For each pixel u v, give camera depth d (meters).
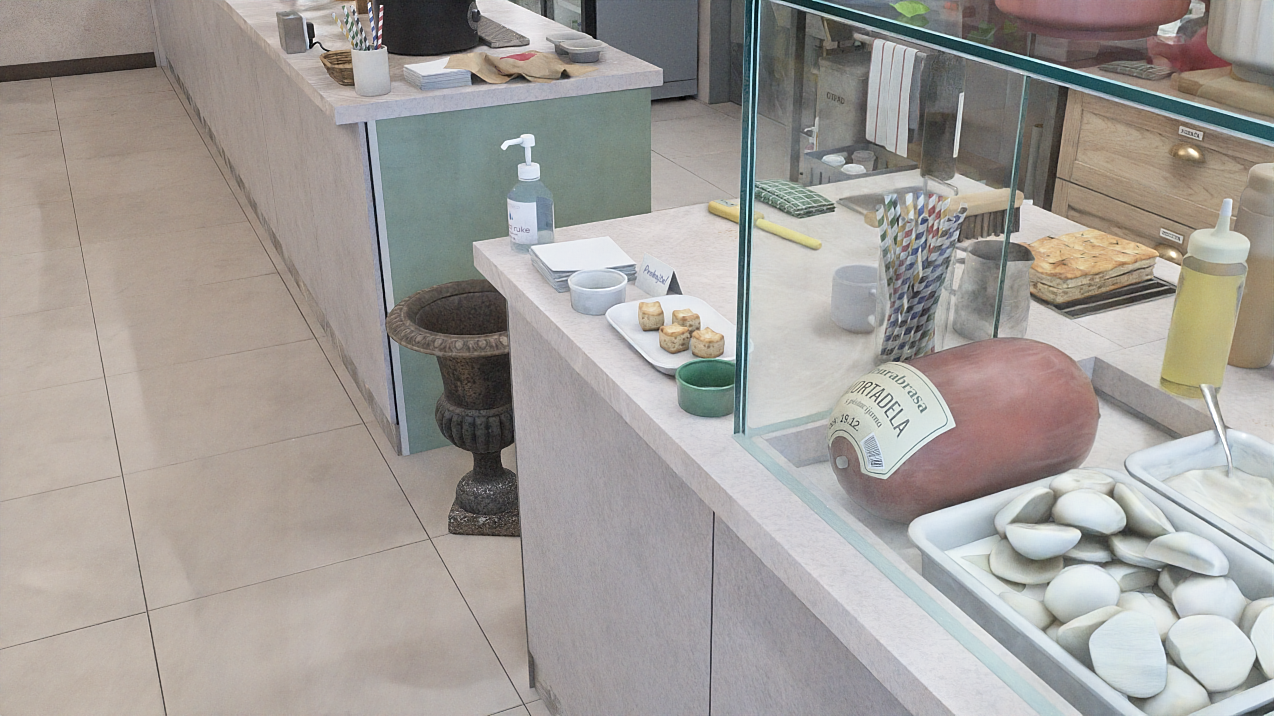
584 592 1.895
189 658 2.401
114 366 3.588
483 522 2.761
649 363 1.509
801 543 1.157
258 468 3.053
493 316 2.737
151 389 3.451
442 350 2.466
